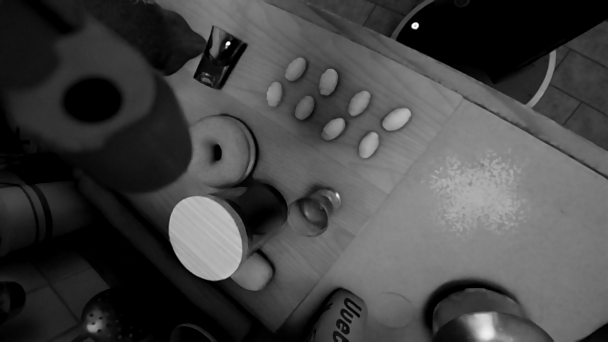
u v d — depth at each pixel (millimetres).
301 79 272
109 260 488
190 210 215
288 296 315
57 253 450
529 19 467
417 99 233
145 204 393
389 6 1029
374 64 243
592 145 201
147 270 445
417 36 803
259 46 285
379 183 256
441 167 251
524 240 231
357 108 243
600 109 812
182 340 388
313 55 264
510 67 628
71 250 470
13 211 356
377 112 248
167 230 381
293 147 286
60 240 475
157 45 279
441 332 214
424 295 273
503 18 547
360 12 1075
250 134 288
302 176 287
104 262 477
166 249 376
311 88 269
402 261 277
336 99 261
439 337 214
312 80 268
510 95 730
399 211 272
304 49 266
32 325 338
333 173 273
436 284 267
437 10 770
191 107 333
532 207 225
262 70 288
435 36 784
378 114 248
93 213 469
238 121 289
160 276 434
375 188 259
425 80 228
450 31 766
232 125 273
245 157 274
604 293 209
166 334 422
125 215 395
